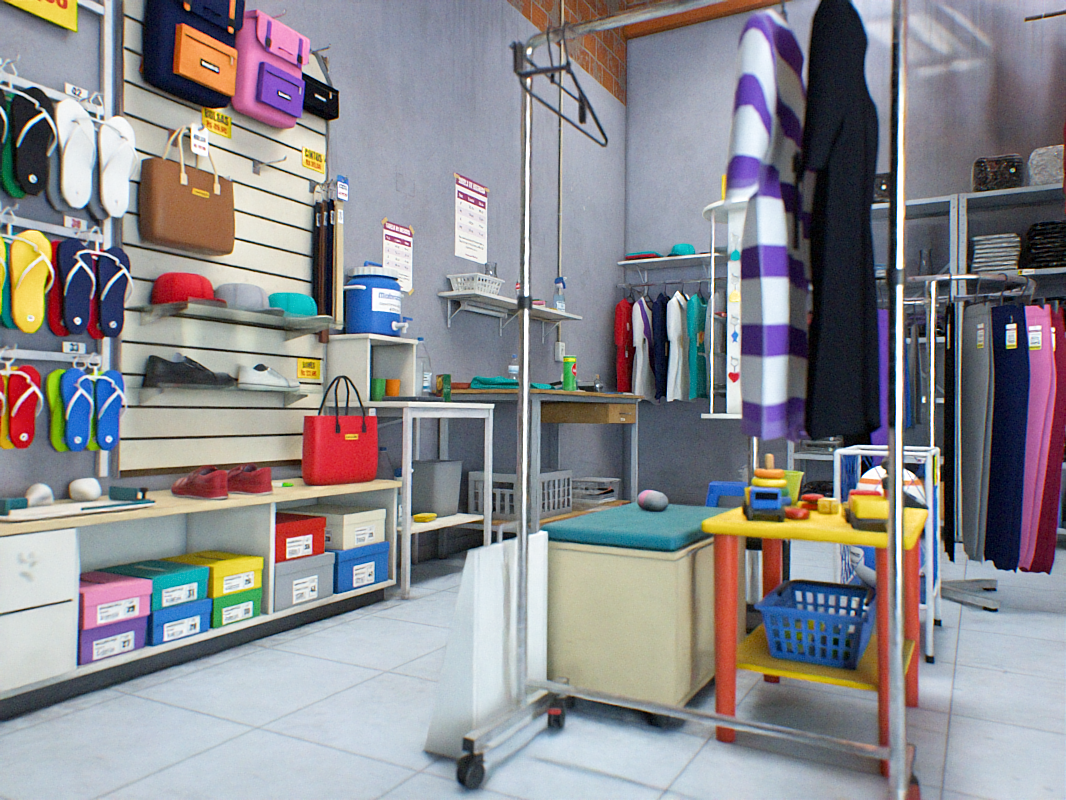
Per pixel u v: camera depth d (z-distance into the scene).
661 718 1.844
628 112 6.096
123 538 2.517
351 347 3.224
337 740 1.761
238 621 2.437
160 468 2.632
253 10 2.769
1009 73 4.916
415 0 3.829
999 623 2.832
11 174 2.188
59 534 1.937
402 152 3.740
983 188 4.616
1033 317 2.977
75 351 2.368
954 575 3.672
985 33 4.981
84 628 2.015
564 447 5.202
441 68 4.011
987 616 2.928
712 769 1.635
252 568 2.473
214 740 1.761
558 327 5.102
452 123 4.094
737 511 1.941
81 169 2.287
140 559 2.568
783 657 1.823
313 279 3.177
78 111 2.281
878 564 1.627
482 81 4.341
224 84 2.633
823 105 1.200
